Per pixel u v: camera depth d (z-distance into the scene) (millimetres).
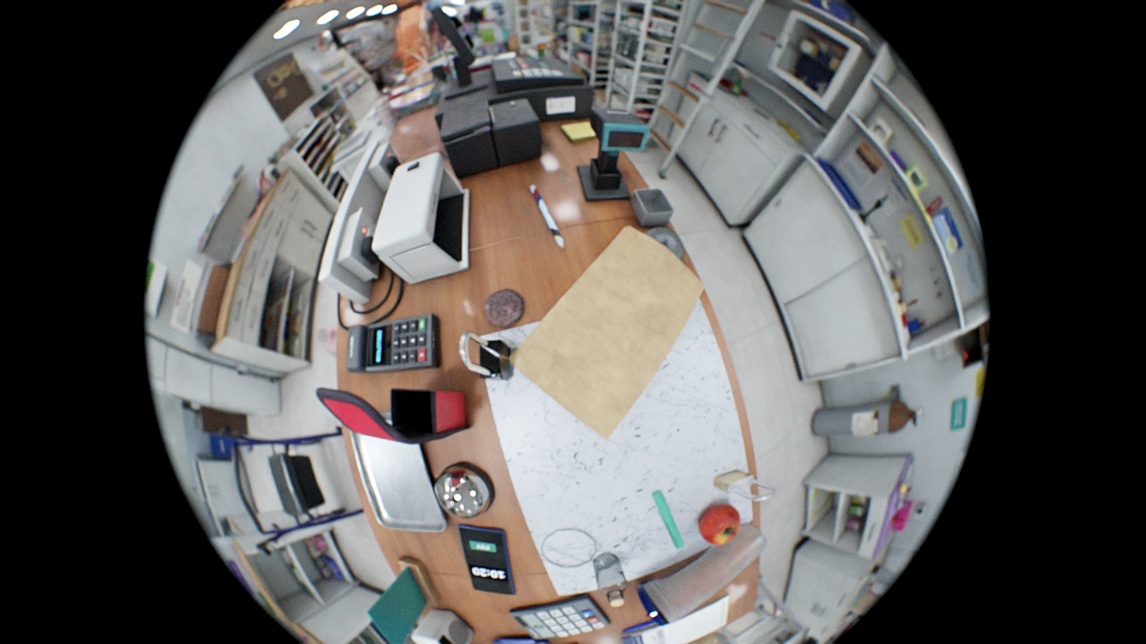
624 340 341
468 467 270
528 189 435
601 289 366
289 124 741
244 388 619
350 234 287
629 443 296
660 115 1491
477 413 307
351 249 277
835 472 714
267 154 640
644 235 369
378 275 375
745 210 1314
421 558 214
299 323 1133
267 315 923
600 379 323
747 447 286
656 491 268
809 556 480
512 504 266
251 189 588
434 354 314
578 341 339
